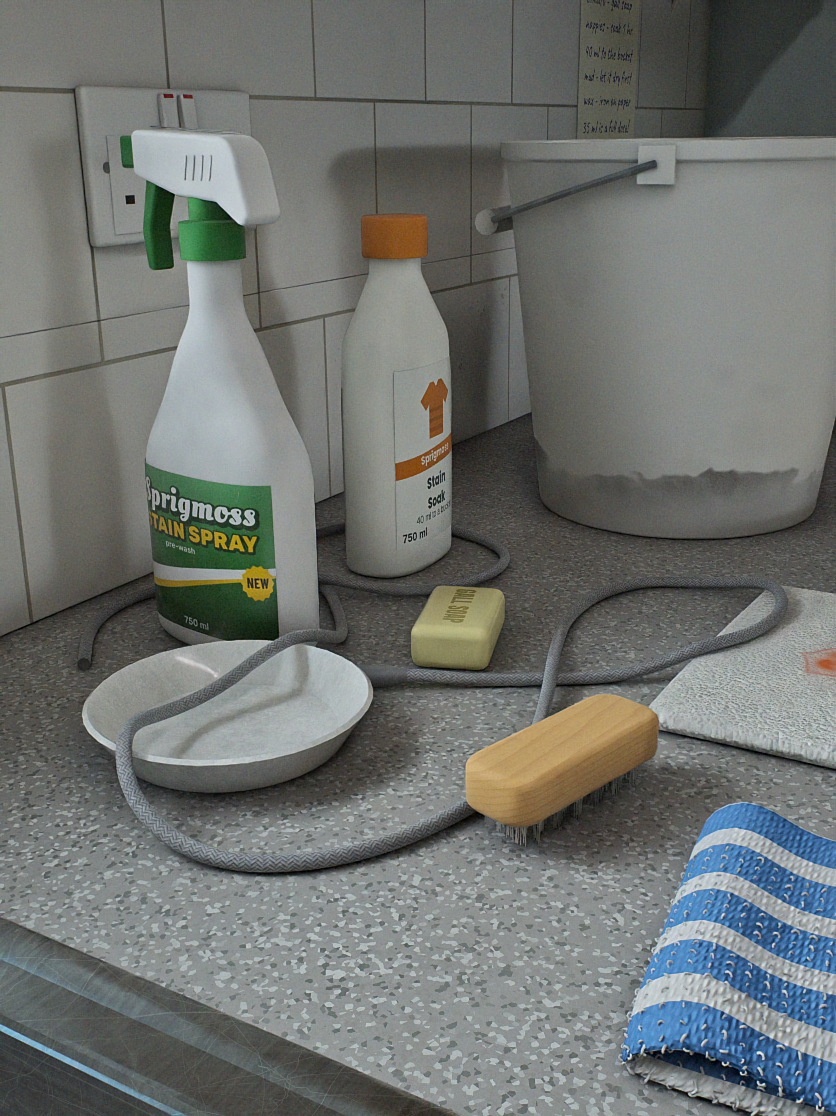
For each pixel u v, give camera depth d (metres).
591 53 1.232
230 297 0.627
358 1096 0.358
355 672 0.595
